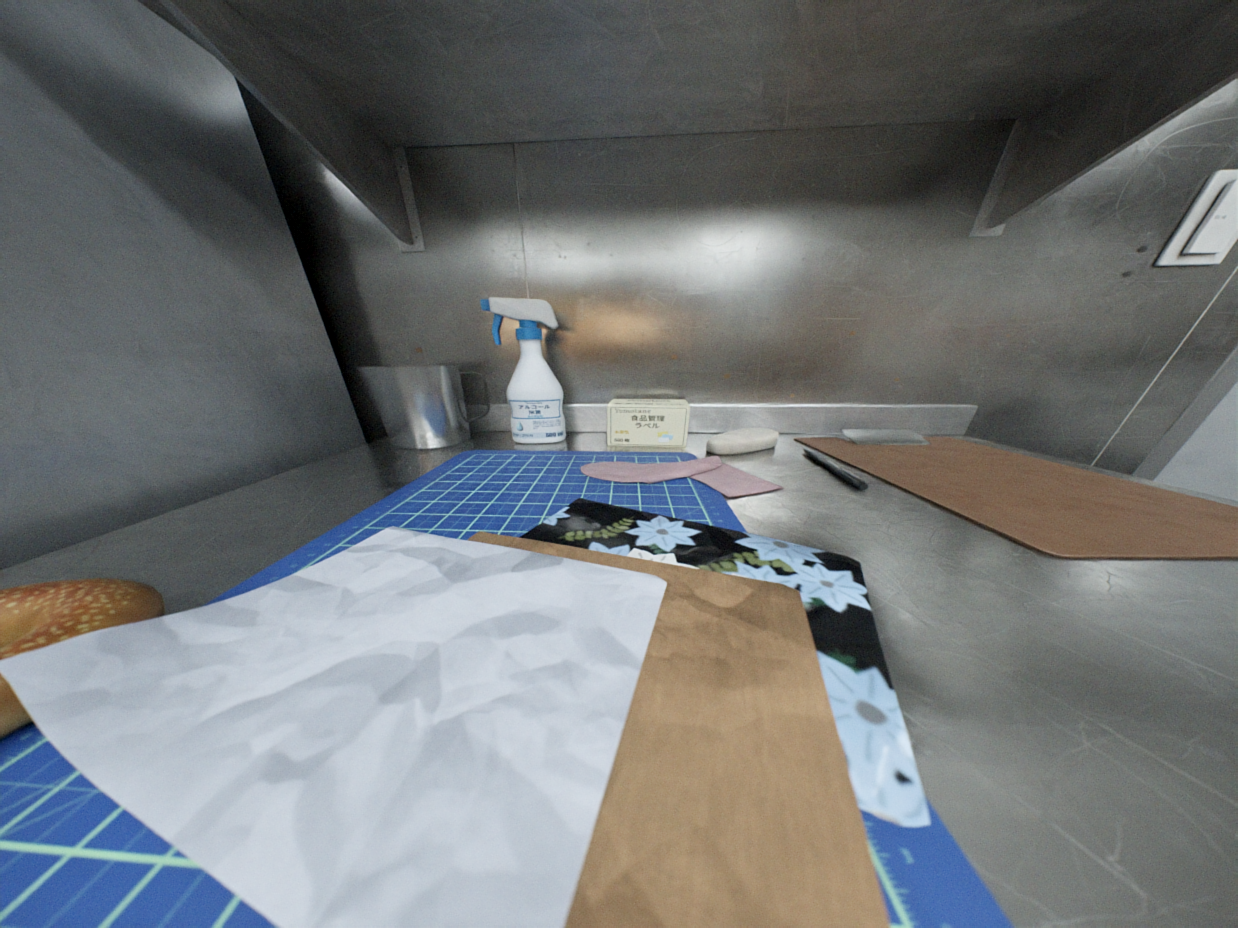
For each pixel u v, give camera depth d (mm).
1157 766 108
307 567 210
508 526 258
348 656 145
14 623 141
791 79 328
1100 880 85
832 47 294
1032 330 483
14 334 244
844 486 335
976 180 413
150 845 91
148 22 307
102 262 284
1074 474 357
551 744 112
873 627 161
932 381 523
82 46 271
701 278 479
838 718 120
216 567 213
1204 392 504
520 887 81
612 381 553
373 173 401
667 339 518
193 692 129
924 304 476
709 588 185
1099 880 85
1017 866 87
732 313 497
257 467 407
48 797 101
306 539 245
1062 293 460
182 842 90
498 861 86
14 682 112
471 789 100
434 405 458
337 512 287
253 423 401
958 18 269
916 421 534
